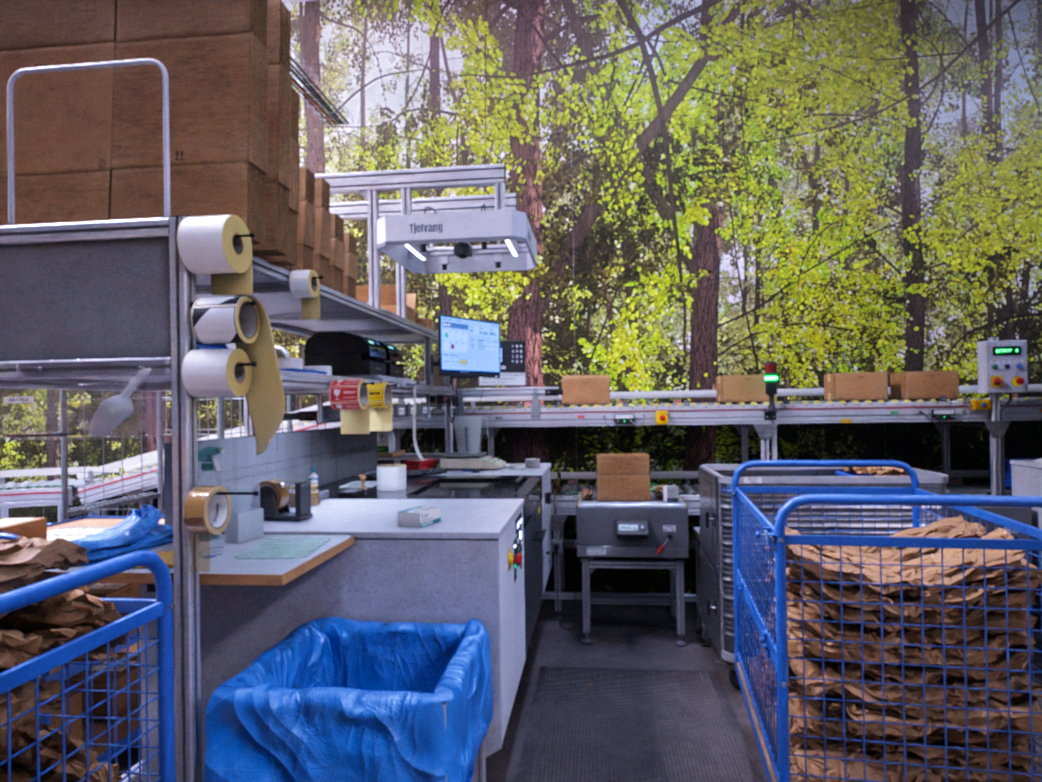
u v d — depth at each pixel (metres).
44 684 1.148
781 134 4.715
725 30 4.762
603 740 2.729
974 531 2.048
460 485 3.148
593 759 2.579
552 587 4.881
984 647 1.806
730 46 4.758
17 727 1.062
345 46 5.081
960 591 1.800
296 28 5.126
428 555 1.945
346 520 2.160
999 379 3.857
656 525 3.778
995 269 4.551
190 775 1.482
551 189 4.897
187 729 1.484
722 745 2.674
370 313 2.726
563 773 2.491
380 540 1.961
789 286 4.704
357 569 1.969
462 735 1.536
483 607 1.926
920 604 1.822
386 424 2.608
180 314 1.491
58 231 1.539
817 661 1.961
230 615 2.013
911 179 4.615
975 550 1.891
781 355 4.707
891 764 1.858
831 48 4.680
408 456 4.222
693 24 4.788
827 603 1.867
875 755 1.898
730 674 3.201
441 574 1.940
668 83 4.806
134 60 1.522
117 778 1.264
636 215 4.827
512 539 2.241
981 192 4.564
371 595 1.964
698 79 4.782
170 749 1.285
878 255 4.637
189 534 1.488
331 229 2.402
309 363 2.876
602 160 4.856
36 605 1.140
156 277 1.517
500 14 4.947
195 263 1.466
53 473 5.113
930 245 4.599
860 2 4.659
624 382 4.830
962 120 4.580
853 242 4.656
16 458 5.374
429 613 1.944
